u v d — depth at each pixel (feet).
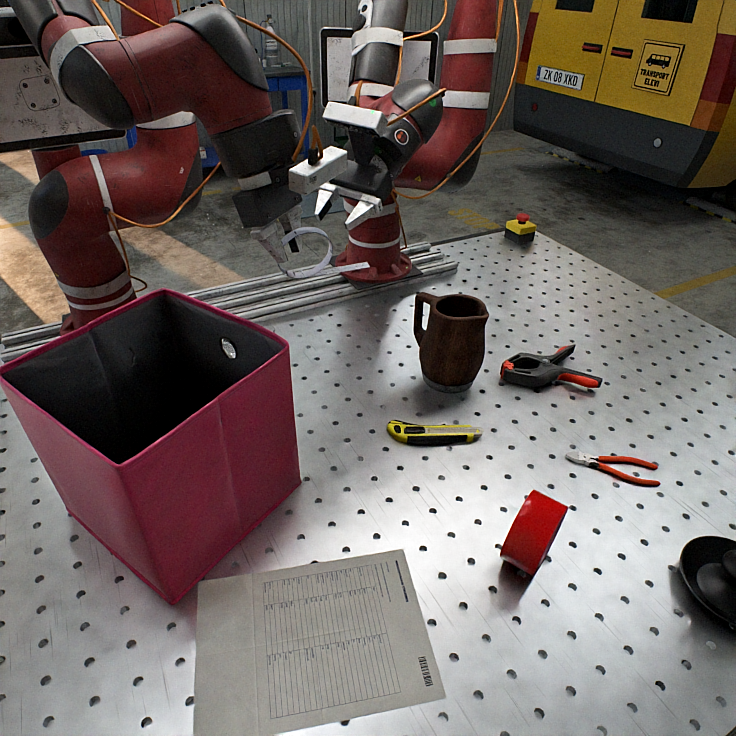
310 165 1.938
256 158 2.018
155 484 1.875
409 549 2.524
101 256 3.345
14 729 1.858
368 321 4.153
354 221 2.471
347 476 2.883
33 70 2.728
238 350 2.579
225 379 2.773
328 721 1.922
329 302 4.338
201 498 2.142
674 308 4.424
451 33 3.287
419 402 3.388
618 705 1.974
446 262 4.800
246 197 2.091
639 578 2.411
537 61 14.446
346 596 2.324
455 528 2.624
